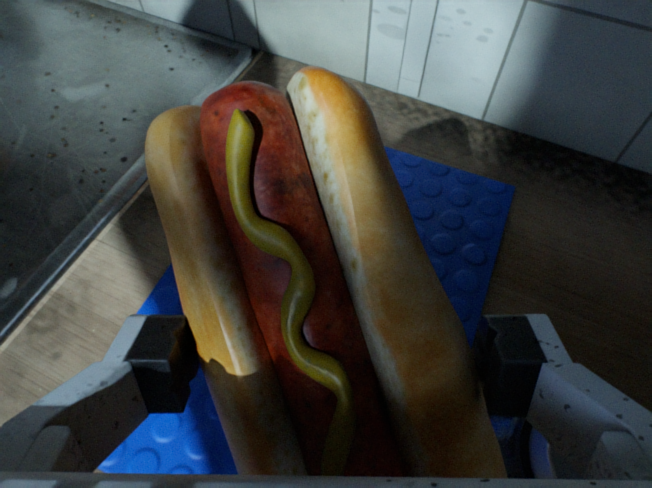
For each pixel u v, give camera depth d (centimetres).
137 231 34.5
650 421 8.5
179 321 11.4
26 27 47.6
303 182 10.4
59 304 31.4
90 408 9.7
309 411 10.5
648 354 29.7
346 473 10.4
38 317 30.9
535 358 10.0
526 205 35.8
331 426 10.0
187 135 10.5
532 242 34.1
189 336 11.7
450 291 31.7
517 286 32.2
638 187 36.7
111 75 43.7
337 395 9.9
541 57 34.1
